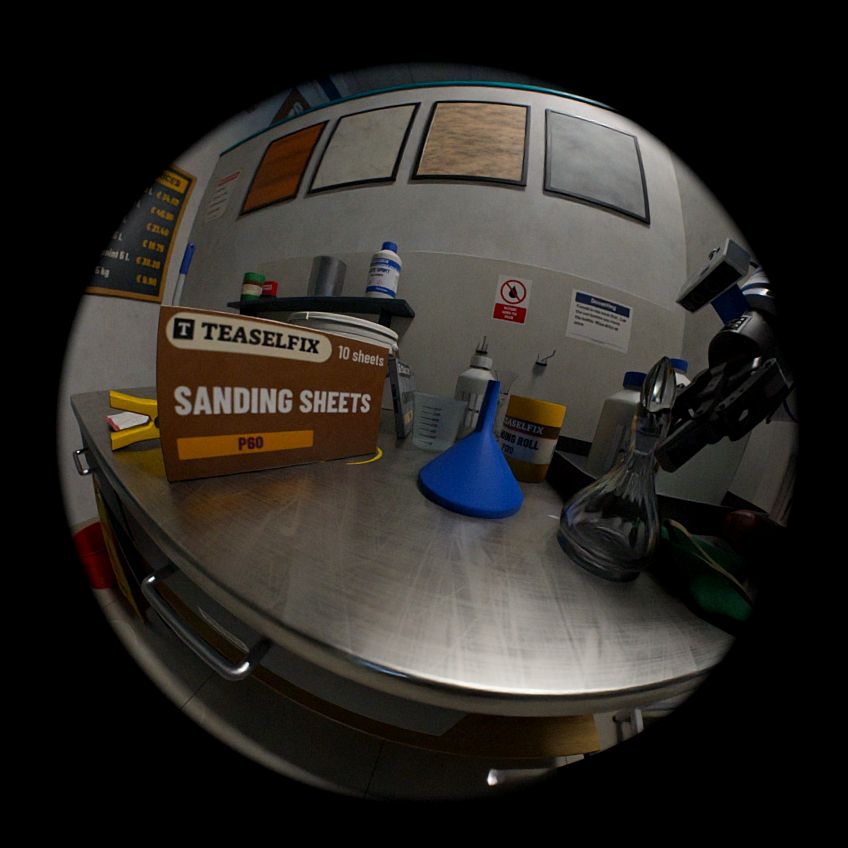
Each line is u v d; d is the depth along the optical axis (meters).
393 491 0.216
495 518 0.197
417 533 0.161
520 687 0.063
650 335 0.514
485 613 0.101
